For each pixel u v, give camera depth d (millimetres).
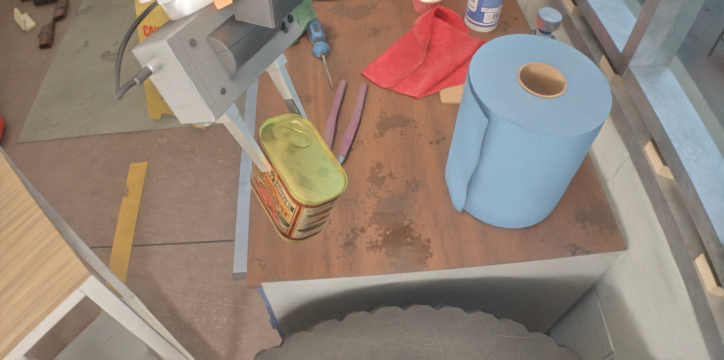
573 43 863
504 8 1050
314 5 1052
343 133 835
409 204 752
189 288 1643
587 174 784
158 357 1297
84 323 1555
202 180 1908
